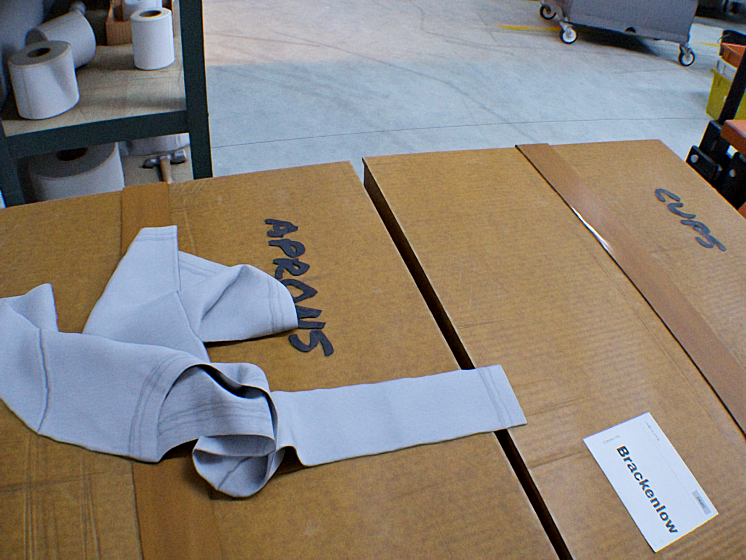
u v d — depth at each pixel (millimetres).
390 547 353
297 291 515
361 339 481
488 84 2139
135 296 482
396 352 474
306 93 1938
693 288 571
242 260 539
